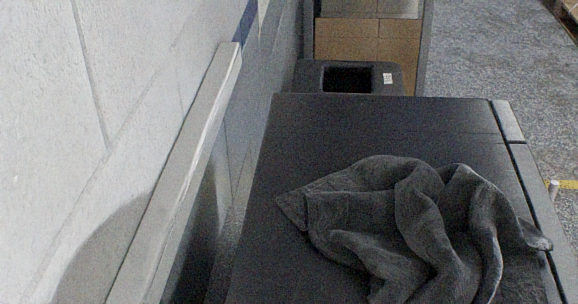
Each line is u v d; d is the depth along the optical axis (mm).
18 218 357
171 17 669
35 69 372
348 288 544
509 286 529
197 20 792
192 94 781
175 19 686
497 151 716
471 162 699
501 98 3090
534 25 3887
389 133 758
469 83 3238
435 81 3270
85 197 458
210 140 742
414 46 2544
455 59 3490
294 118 798
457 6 4204
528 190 654
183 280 764
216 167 953
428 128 765
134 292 504
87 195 460
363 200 598
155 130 629
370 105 819
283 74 1992
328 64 2092
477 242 533
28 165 368
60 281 416
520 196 643
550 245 555
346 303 529
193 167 665
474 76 3304
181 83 725
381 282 533
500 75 3305
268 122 792
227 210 1060
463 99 824
